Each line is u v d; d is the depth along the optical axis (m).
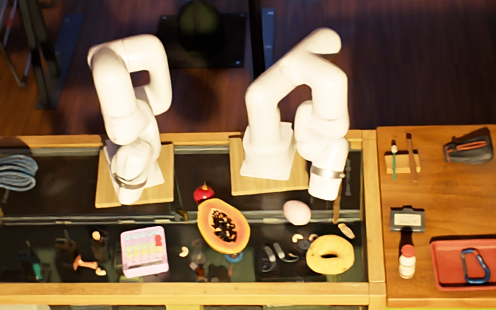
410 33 4.182
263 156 2.302
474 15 4.237
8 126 3.956
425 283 2.097
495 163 2.341
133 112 2.005
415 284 2.097
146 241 2.246
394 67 4.024
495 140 2.398
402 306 2.091
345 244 2.147
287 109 3.889
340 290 2.103
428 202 2.267
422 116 3.792
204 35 4.063
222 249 2.137
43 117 3.978
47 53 4.047
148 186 2.362
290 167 2.364
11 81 4.170
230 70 4.100
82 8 4.526
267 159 2.299
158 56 2.043
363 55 4.099
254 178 2.353
